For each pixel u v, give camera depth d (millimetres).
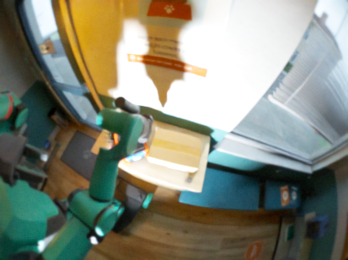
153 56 405
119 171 1348
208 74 408
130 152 265
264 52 261
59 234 96
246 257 726
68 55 462
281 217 1009
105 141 641
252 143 844
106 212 183
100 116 263
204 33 285
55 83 800
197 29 280
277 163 800
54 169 1126
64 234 103
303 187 1059
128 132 246
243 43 271
